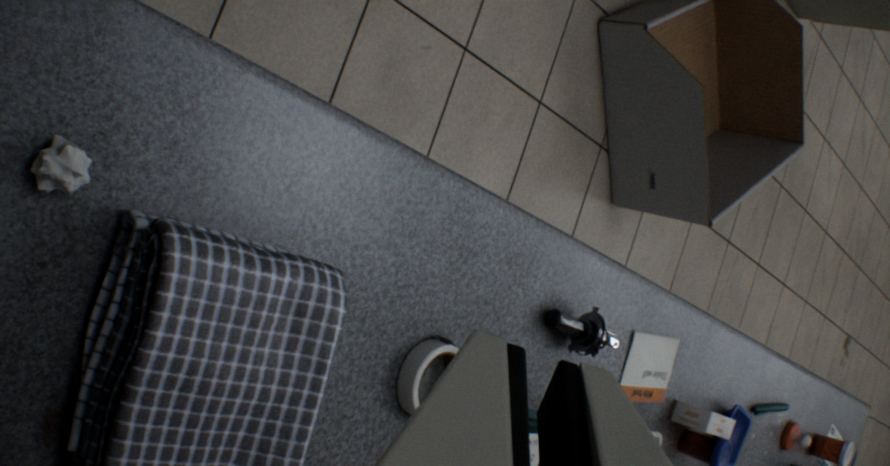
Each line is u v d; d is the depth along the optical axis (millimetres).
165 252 528
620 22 2406
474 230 820
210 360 558
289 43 1756
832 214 3982
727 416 1262
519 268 877
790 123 2845
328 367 622
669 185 2496
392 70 1959
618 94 2489
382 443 788
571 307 951
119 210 571
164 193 593
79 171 517
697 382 1200
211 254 552
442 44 2050
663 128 2436
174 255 531
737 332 1265
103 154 555
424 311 794
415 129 2041
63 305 553
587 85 2463
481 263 836
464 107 2140
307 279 606
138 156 574
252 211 647
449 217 794
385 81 1952
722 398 1270
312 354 613
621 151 2556
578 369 90
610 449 77
